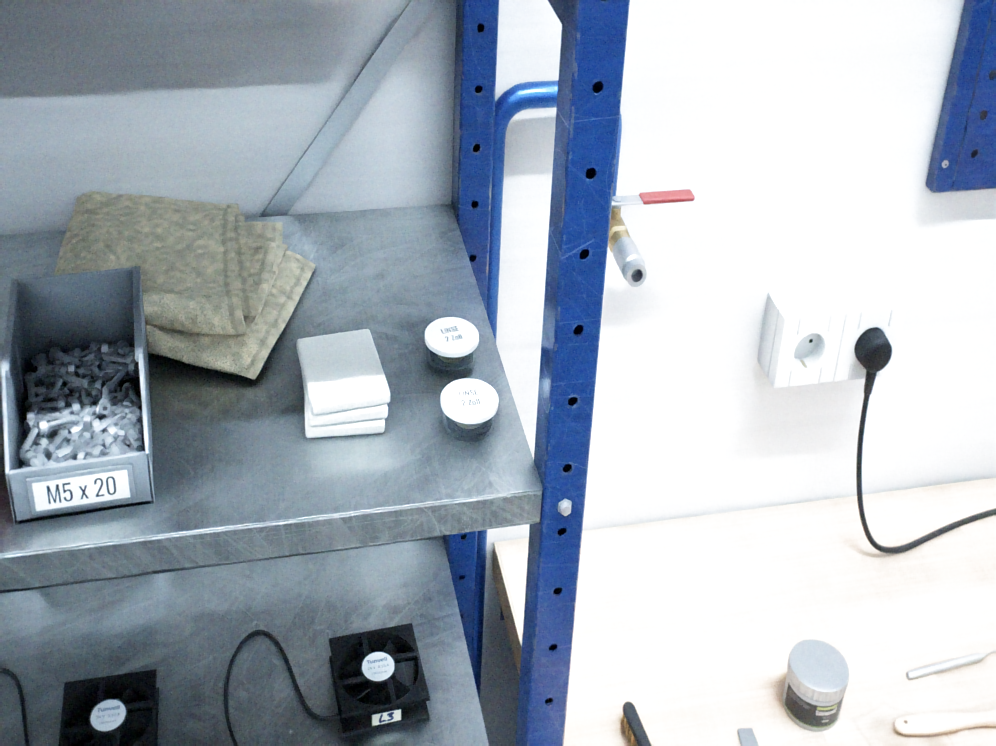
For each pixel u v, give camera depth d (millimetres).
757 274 1386
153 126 1155
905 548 1489
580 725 1270
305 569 1389
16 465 879
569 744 1251
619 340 1385
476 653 1501
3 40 1090
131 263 1063
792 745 1265
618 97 788
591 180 811
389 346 1052
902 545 1490
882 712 1304
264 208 1217
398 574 1390
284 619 1330
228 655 1288
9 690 1239
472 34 1135
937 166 1351
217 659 1283
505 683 1588
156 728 1208
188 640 1301
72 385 946
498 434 969
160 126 1156
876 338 1379
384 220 1214
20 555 846
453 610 1353
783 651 1362
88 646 1288
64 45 1103
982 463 1601
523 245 1302
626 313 1370
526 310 1339
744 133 1300
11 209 1160
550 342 873
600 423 1432
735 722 1283
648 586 1427
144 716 1204
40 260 1126
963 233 1425
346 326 1071
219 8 1119
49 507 864
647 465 1476
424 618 1342
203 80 1146
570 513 937
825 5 1254
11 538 854
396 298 1109
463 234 1227
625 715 1253
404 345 1054
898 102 1325
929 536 1507
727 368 1437
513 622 1382
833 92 1302
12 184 1150
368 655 1262
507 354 1359
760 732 1275
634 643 1359
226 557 886
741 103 1283
